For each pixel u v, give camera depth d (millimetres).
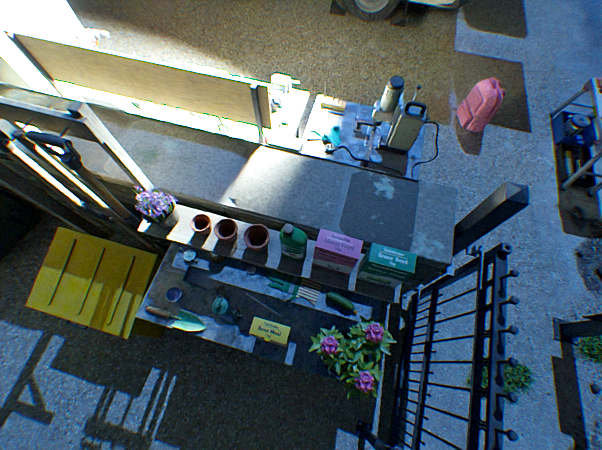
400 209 1373
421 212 1365
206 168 1457
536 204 2647
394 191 1413
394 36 3611
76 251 1846
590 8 3890
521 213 2608
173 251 1537
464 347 2145
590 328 1962
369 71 3348
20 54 1698
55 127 1000
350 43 3548
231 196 1403
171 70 1404
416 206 1380
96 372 2055
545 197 2678
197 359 2095
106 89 1663
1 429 1912
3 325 2177
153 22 3680
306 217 1352
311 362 1325
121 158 1139
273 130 1869
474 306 2267
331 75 3315
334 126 1845
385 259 981
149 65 1415
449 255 1279
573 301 2290
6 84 1696
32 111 947
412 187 1423
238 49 3483
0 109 994
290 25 3681
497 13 3825
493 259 1273
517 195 1039
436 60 3436
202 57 3419
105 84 1627
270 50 3481
